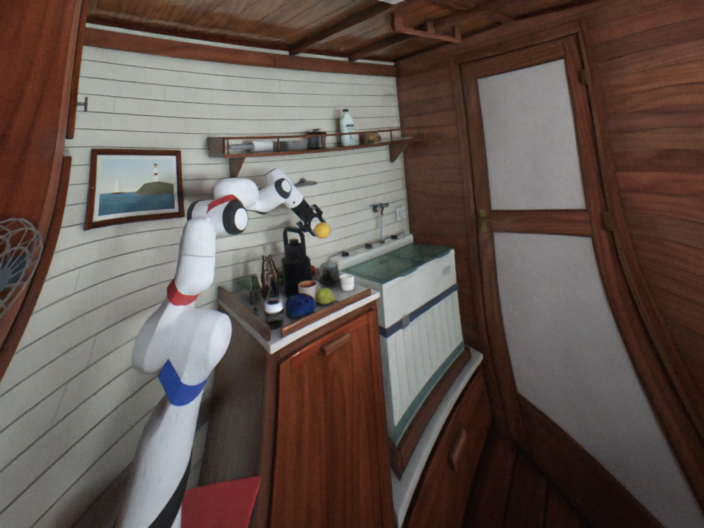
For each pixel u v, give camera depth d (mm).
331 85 2164
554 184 1641
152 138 1397
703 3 1298
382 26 1878
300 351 1061
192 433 759
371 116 2302
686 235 1233
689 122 1271
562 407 1452
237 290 1396
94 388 1058
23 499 986
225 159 1596
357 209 2002
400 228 2169
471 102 2099
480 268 1805
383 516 1124
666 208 1278
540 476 1487
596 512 1387
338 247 1829
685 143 1269
